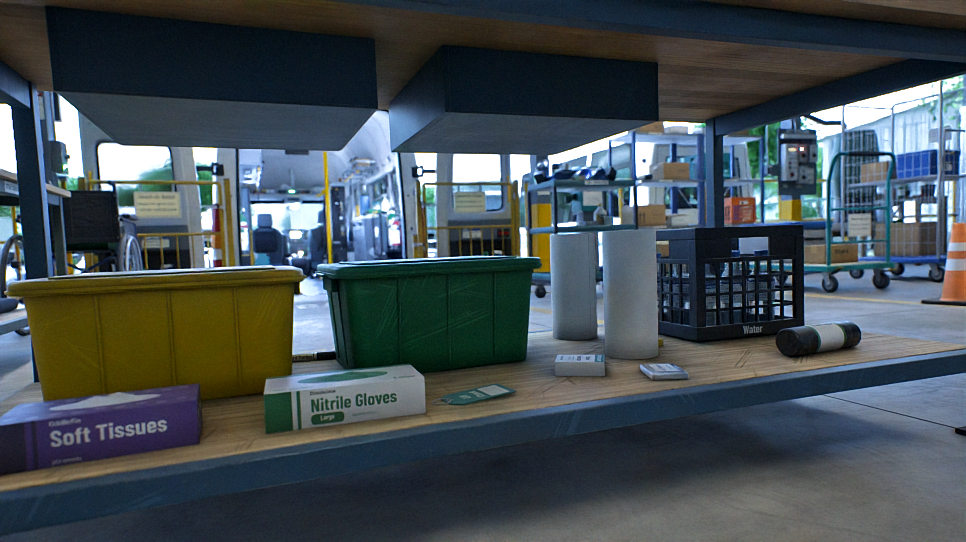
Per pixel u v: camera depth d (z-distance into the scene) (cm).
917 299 378.4
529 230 480.3
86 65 93.8
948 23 115.9
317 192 1009.1
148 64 96.7
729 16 100.2
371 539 92.4
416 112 133.3
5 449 75.0
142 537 96.9
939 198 482.9
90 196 376.2
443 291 122.2
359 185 919.9
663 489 106.7
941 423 138.7
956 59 122.5
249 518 101.7
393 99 152.8
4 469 75.0
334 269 115.7
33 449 76.1
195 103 101.9
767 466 115.8
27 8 92.9
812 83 156.2
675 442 130.7
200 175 4731.8
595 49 120.3
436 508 102.2
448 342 123.6
